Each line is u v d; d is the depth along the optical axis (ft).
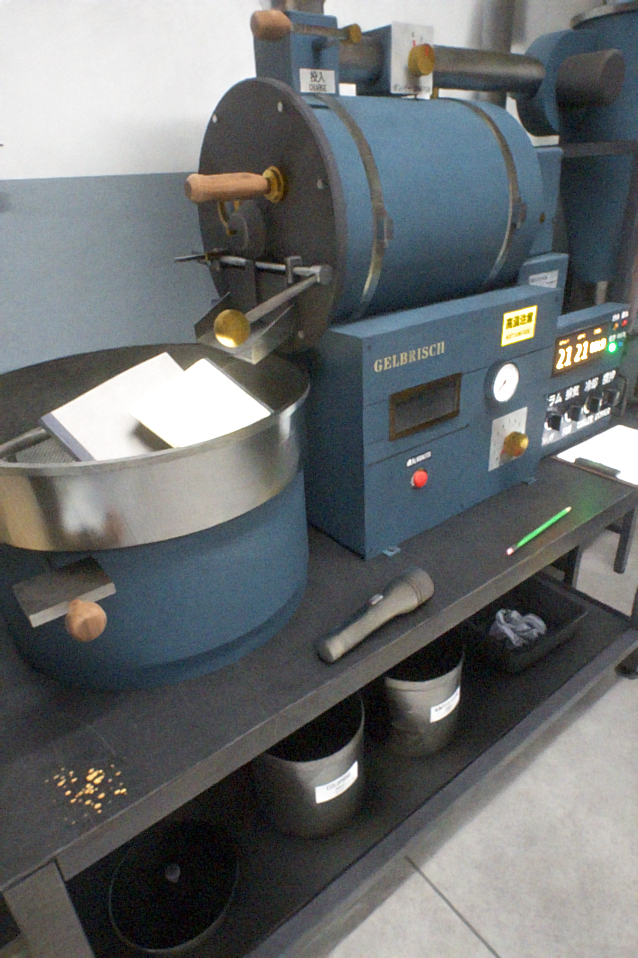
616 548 5.947
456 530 2.941
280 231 2.388
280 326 2.434
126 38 2.891
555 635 3.979
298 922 2.683
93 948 2.611
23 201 2.853
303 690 2.074
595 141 3.855
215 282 2.923
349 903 2.803
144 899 2.729
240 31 3.203
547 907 3.113
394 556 2.767
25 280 2.968
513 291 2.967
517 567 2.721
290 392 2.565
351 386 2.416
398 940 3.008
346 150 2.185
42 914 1.647
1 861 1.592
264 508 2.069
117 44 2.876
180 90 3.117
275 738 2.049
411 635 2.363
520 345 2.921
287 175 2.247
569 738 4.017
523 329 2.890
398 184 2.310
